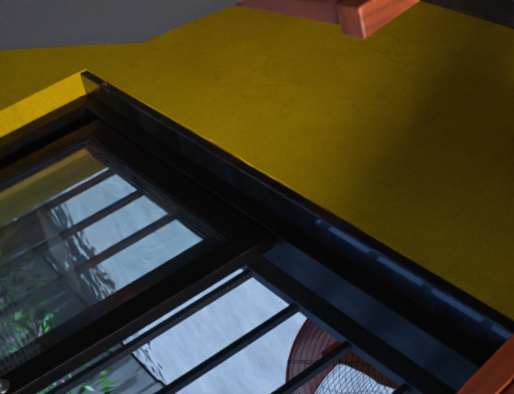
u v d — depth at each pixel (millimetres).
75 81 1577
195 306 1198
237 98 1352
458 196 1024
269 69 1421
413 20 1492
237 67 1451
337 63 1394
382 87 1295
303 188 1101
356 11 675
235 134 1254
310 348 1689
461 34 1410
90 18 53
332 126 1222
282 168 1151
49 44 55
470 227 970
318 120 1244
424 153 1119
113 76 1522
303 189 1099
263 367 3798
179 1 58
